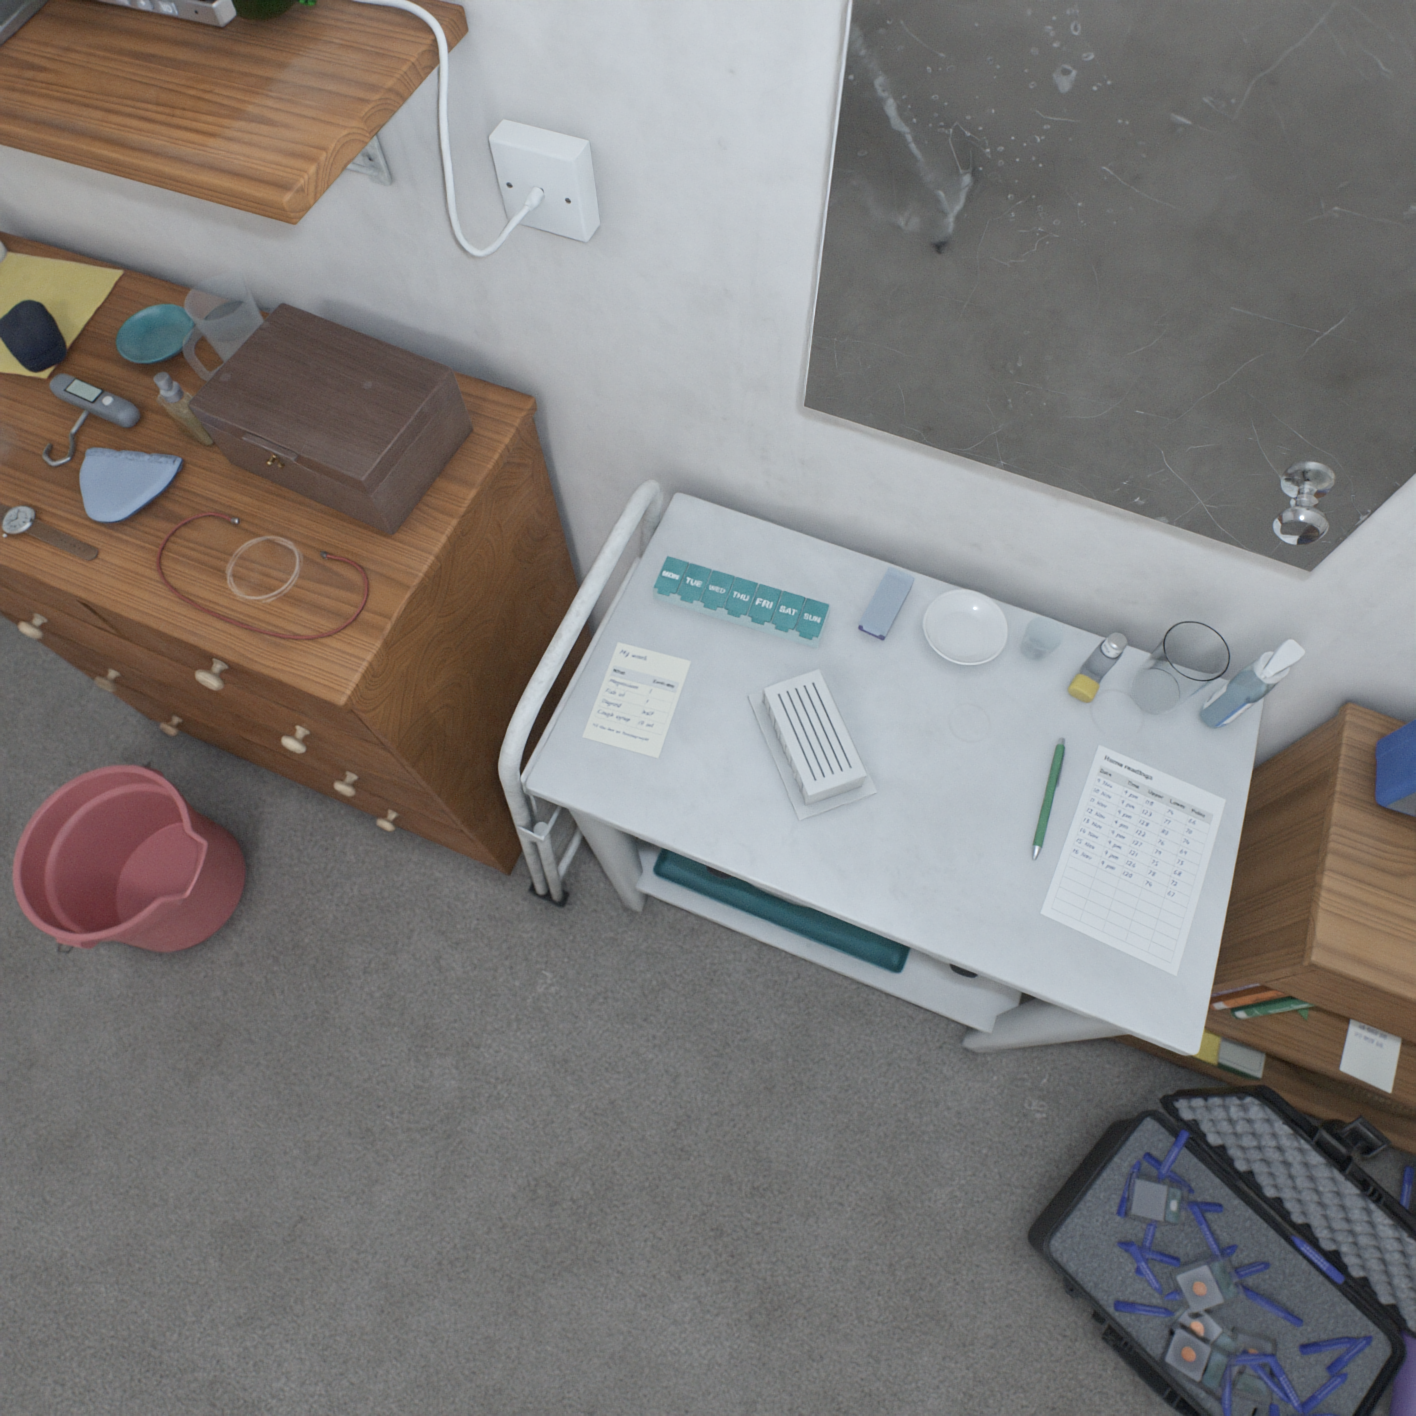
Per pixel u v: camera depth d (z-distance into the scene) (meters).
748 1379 1.406
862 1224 1.496
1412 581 0.851
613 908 1.712
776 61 0.667
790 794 0.981
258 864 1.747
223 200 0.644
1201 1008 0.913
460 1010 1.638
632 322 0.970
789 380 0.954
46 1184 1.516
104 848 1.674
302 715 1.173
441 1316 1.442
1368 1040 1.265
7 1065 1.595
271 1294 1.453
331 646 0.972
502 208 0.898
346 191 0.960
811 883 0.968
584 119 0.773
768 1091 1.581
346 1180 1.524
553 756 1.027
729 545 1.140
